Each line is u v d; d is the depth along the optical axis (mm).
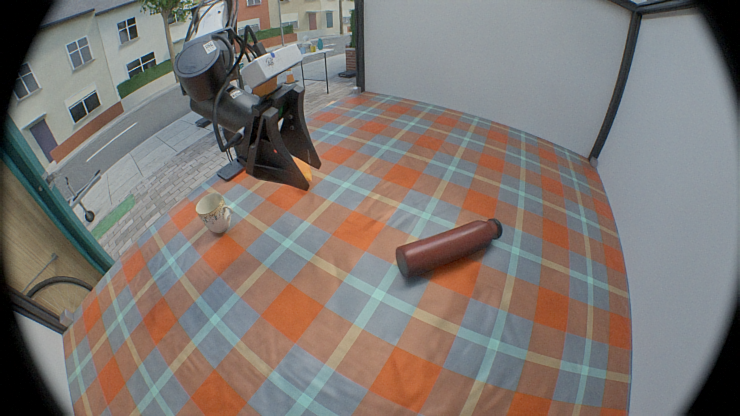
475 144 694
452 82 838
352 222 460
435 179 559
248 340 282
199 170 2117
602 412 142
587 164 653
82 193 1253
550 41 538
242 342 278
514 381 232
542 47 570
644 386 121
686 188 171
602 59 451
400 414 218
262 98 234
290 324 309
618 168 474
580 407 166
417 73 887
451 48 753
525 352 262
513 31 593
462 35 699
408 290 355
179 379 207
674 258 176
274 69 207
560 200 507
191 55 175
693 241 137
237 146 563
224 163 2188
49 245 454
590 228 432
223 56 235
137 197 1803
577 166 636
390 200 505
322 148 664
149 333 247
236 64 222
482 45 687
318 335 299
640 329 202
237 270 370
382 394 239
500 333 291
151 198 1792
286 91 262
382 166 597
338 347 288
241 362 255
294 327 306
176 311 293
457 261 392
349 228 448
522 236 427
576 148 700
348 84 4062
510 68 685
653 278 222
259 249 407
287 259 394
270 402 218
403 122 793
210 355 252
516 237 426
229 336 282
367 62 960
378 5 761
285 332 299
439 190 530
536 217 465
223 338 277
